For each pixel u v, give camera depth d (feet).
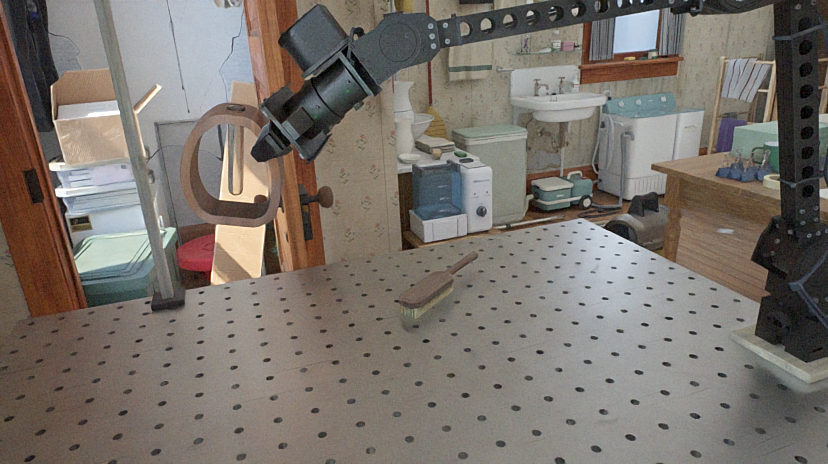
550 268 3.747
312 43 2.050
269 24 3.530
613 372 2.616
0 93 4.962
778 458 2.066
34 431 2.420
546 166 13.619
